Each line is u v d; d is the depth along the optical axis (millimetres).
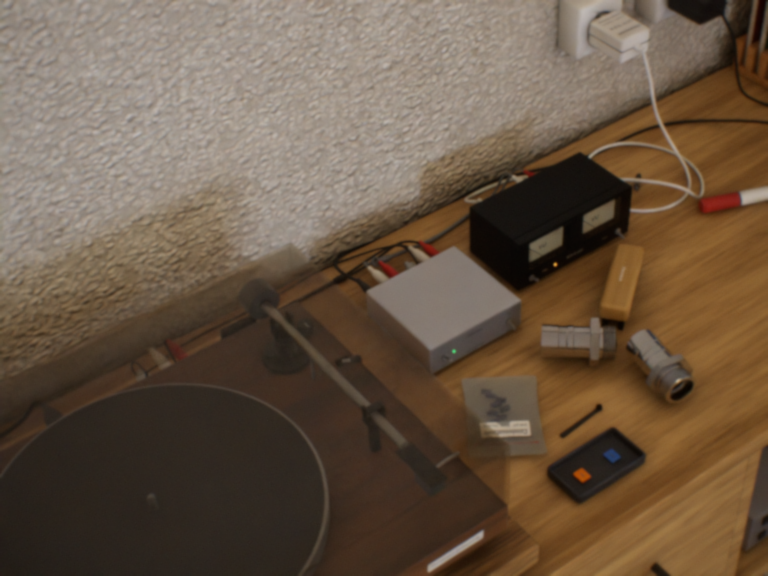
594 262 1537
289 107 1411
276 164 1443
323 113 1445
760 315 1458
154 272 1421
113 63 1249
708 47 1807
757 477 1576
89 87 1247
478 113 1597
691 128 1726
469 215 1518
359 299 1508
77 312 1386
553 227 1475
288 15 1344
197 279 1464
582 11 1551
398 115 1516
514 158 1684
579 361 1418
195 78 1316
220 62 1324
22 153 1242
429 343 1389
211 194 1410
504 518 1155
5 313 1330
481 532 1143
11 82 1195
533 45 1591
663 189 1633
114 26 1228
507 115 1631
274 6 1327
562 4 1571
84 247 1346
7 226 1276
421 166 1586
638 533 1296
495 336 1439
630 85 1748
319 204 1517
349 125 1478
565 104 1687
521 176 1659
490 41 1542
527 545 1177
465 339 1408
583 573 1270
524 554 1171
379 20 1421
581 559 1232
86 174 1299
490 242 1504
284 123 1418
